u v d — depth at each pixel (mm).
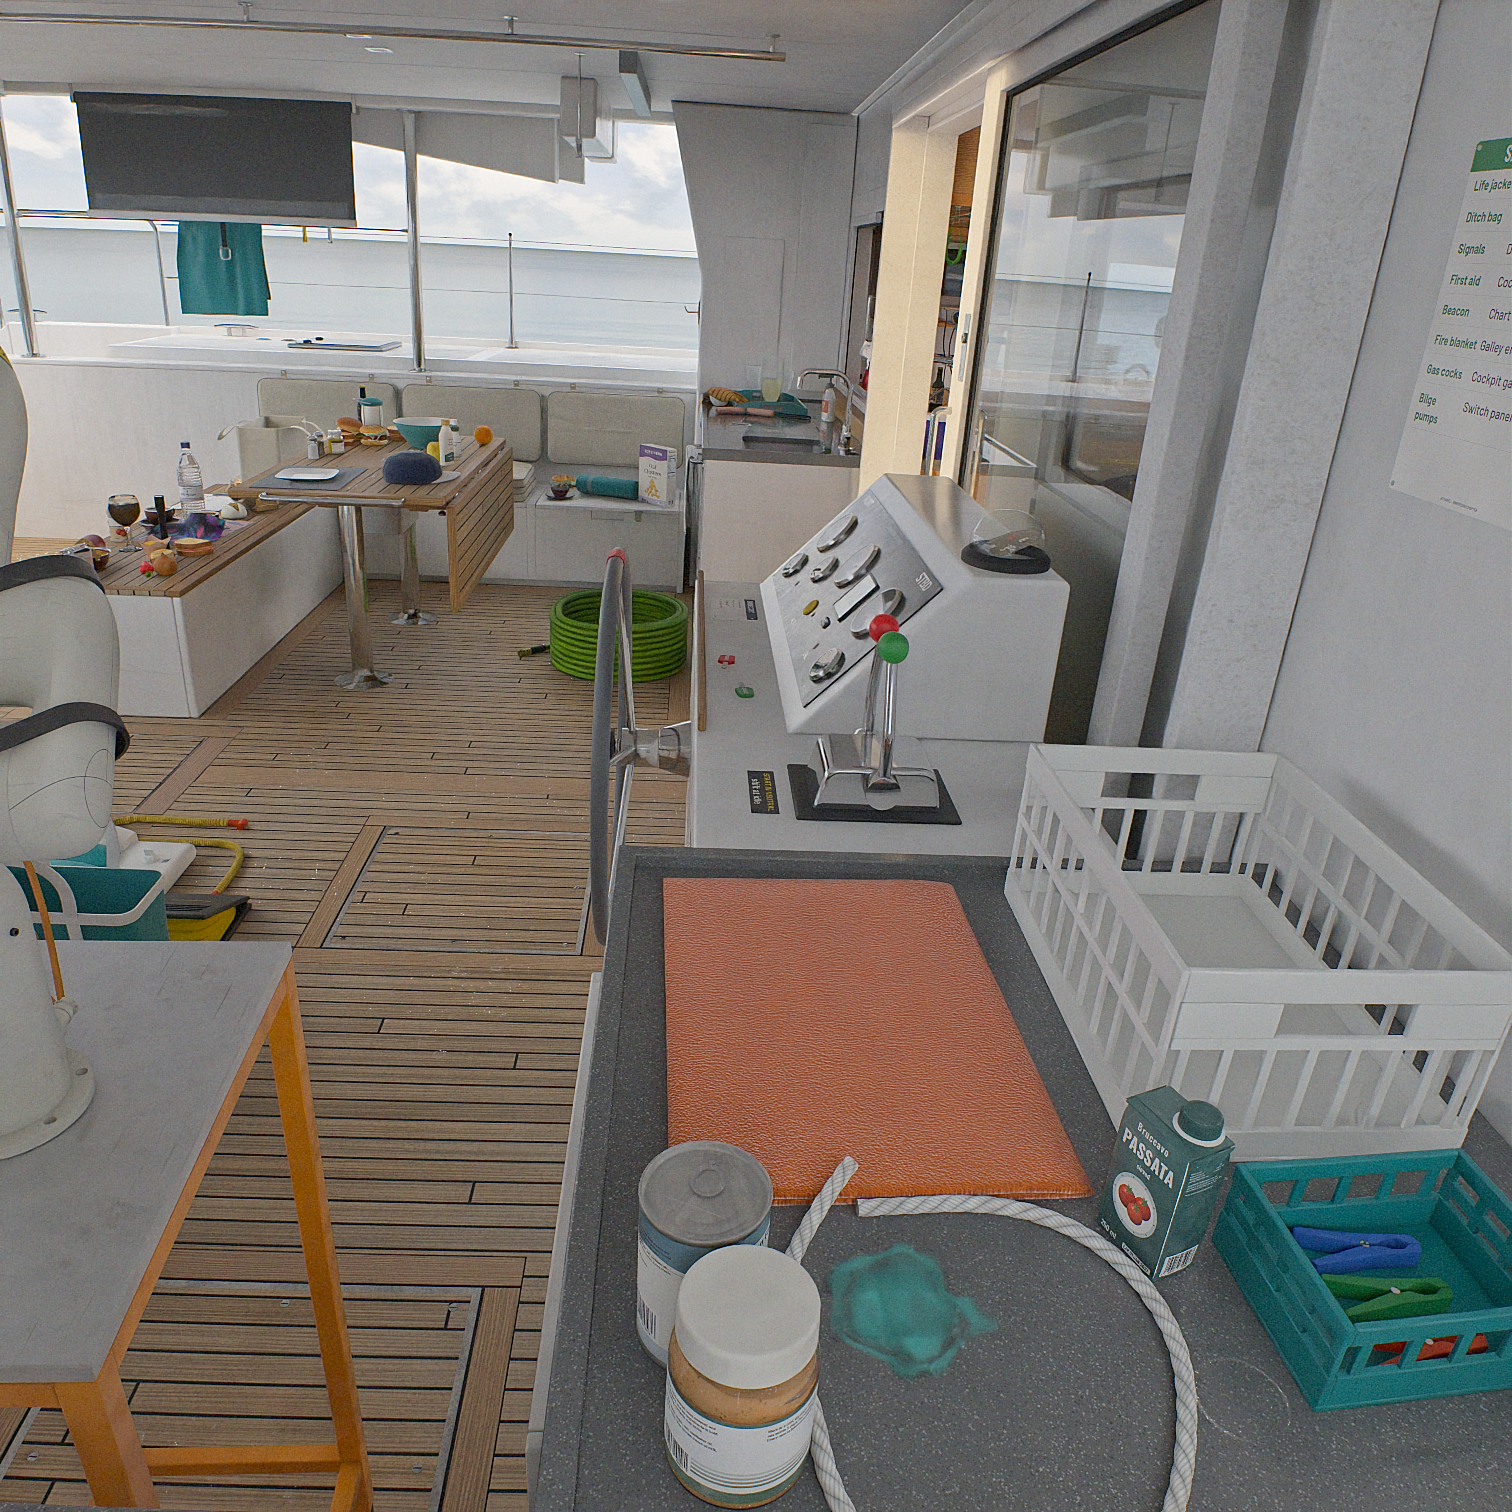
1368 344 1069
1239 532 1150
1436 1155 729
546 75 4125
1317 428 1109
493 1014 2363
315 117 4934
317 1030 2276
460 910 2722
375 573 5279
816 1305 548
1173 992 749
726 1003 936
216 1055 899
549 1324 817
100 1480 684
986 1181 767
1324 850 1011
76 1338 656
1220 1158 674
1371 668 1053
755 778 1414
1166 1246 693
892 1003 952
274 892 2740
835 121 4661
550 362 5655
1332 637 1120
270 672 4097
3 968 754
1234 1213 714
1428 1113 849
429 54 3778
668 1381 558
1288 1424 618
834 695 1532
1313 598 1157
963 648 1508
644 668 4200
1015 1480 582
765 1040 897
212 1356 1588
